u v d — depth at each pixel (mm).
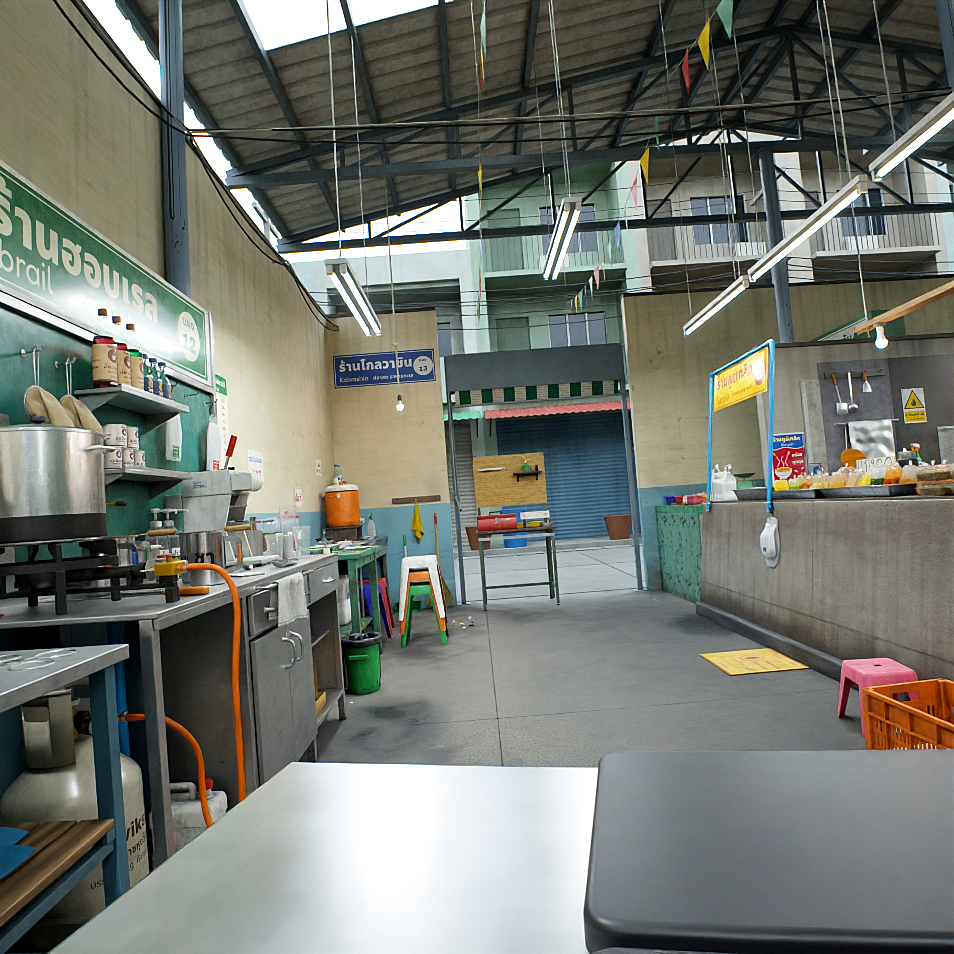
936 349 5479
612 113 3261
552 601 6617
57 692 1502
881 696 2260
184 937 371
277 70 4725
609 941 325
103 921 389
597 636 4777
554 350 6942
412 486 6884
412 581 4953
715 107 3270
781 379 5460
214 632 1984
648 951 303
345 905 395
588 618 5524
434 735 2929
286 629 2341
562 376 6929
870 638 3023
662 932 320
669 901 340
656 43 5448
